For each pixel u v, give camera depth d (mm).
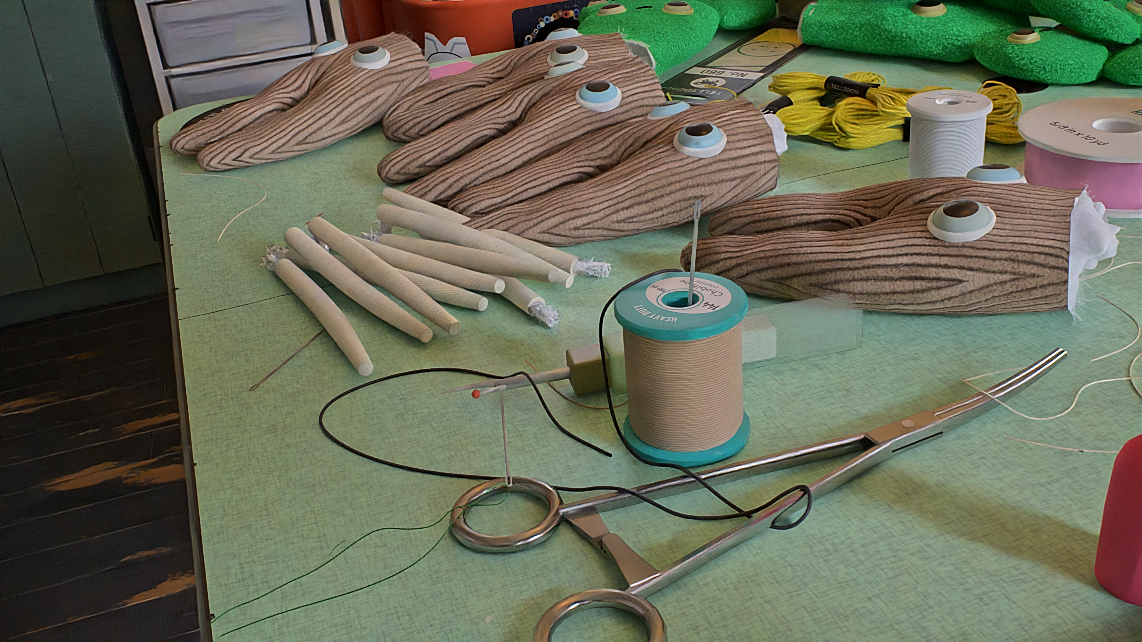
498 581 265
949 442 298
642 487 284
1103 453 288
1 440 1789
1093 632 235
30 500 1634
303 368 363
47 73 1948
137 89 2379
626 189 417
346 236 415
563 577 264
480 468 306
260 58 2025
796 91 519
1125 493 234
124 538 1536
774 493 285
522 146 474
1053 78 534
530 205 424
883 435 293
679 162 420
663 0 657
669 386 289
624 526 279
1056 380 319
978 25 576
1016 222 337
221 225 478
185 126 608
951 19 579
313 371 360
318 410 339
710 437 296
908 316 359
